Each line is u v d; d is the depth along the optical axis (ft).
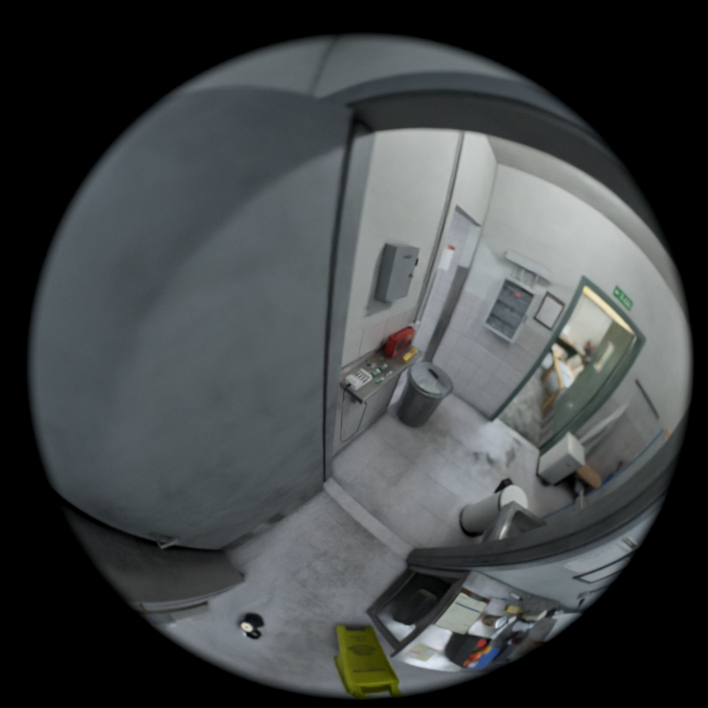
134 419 0.696
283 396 1.721
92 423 0.402
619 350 3.077
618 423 3.013
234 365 1.176
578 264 3.156
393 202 2.023
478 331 6.806
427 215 2.663
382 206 1.957
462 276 6.255
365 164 1.049
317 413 2.340
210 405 1.165
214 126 0.254
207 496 1.559
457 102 0.271
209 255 0.706
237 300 0.964
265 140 0.476
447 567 2.189
